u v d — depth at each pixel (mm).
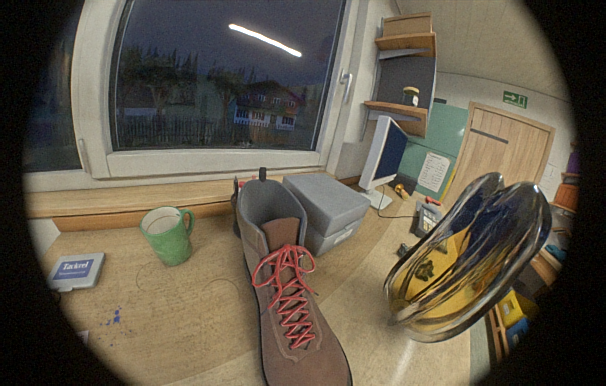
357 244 322
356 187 740
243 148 396
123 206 145
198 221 276
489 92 579
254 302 140
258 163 410
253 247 119
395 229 401
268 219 229
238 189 274
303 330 86
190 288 132
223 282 166
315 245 265
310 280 210
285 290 110
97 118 95
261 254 112
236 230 270
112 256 91
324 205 267
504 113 487
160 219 172
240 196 155
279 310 93
